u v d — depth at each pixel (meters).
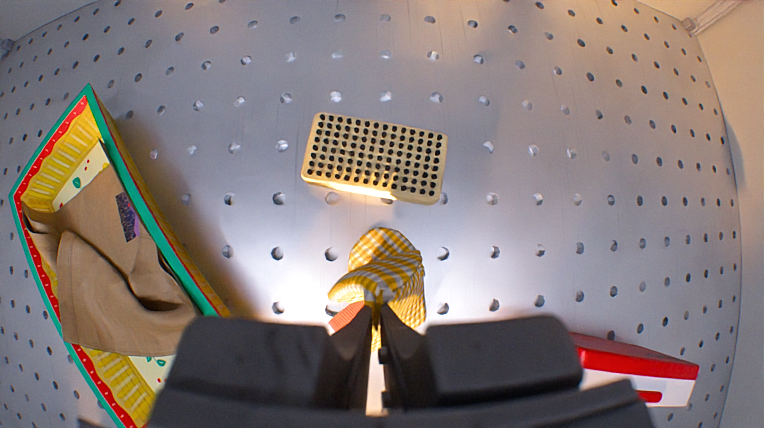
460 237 0.285
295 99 0.297
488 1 0.319
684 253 0.288
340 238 0.282
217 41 0.305
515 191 0.291
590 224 0.289
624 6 0.331
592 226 0.289
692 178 0.301
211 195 0.284
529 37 0.314
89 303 0.249
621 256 0.286
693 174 0.301
